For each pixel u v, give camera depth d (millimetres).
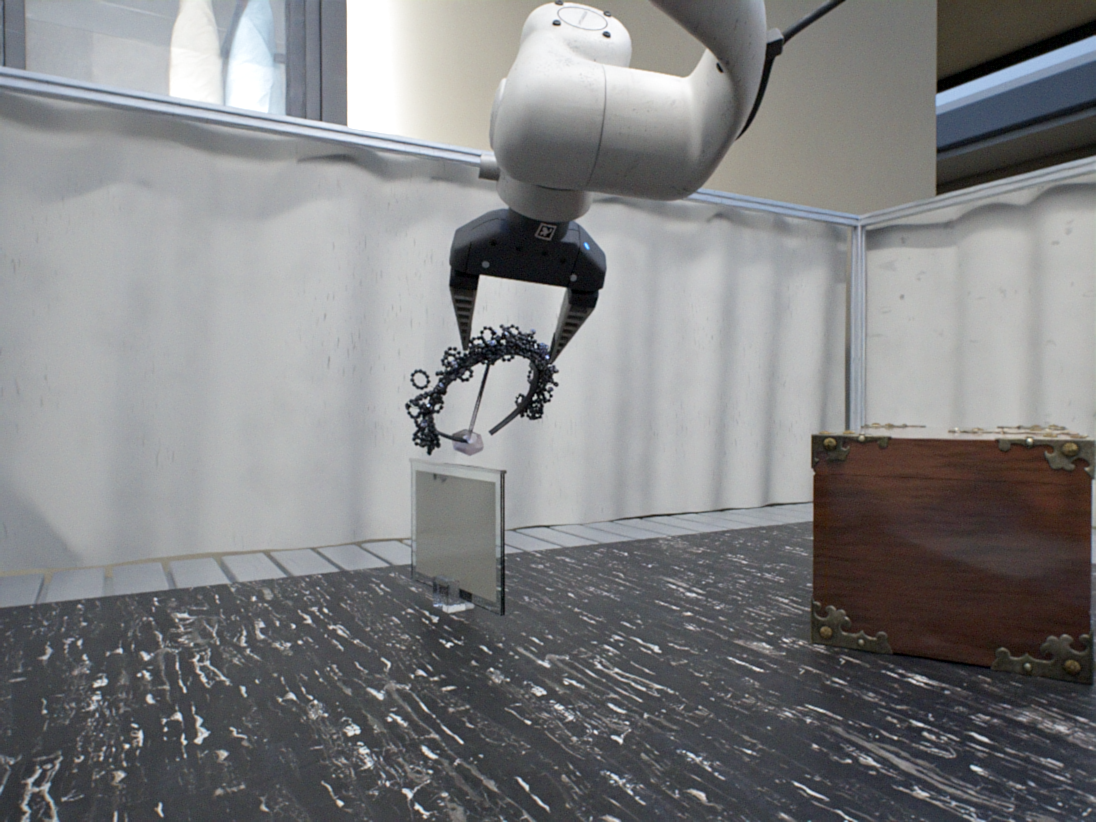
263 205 1012
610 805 365
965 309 1362
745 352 1418
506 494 1167
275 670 551
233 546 1000
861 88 1717
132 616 691
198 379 982
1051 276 1231
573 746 428
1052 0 2189
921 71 1820
